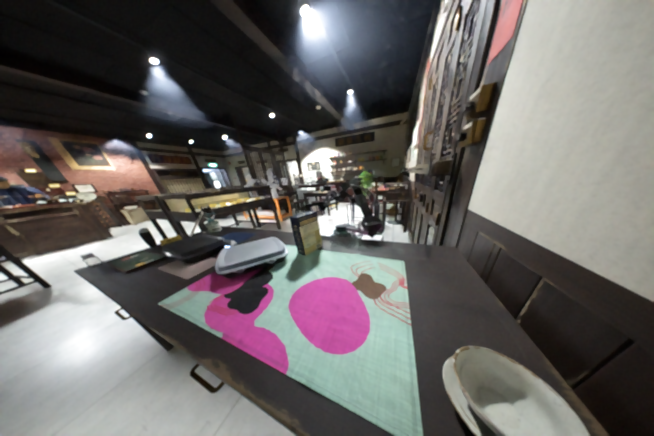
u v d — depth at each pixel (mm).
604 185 194
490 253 405
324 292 390
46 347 932
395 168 4511
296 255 591
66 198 3414
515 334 263
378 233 737
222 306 370
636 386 160
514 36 362
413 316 309
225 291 421
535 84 302
